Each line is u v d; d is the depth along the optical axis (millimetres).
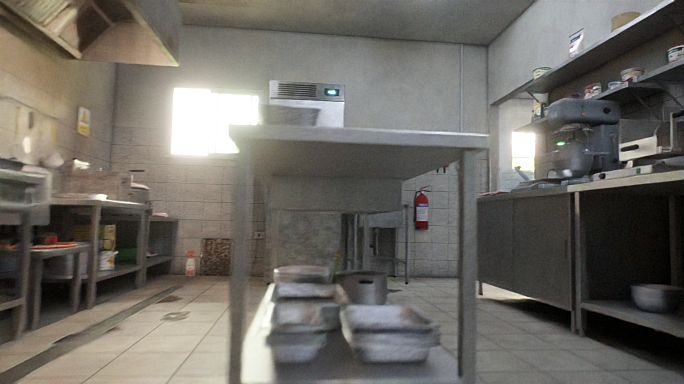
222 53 4839
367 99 4981
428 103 5056
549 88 3756
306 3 4289
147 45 3743
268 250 3962
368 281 2024
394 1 4210
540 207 2810
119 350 1938
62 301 3026
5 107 2959
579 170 2714
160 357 1854
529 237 2931
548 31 3910
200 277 4458
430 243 4947
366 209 1921
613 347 2180
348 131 1110
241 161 1102
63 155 3706
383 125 4981
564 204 2558
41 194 2473
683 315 2037
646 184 1937
